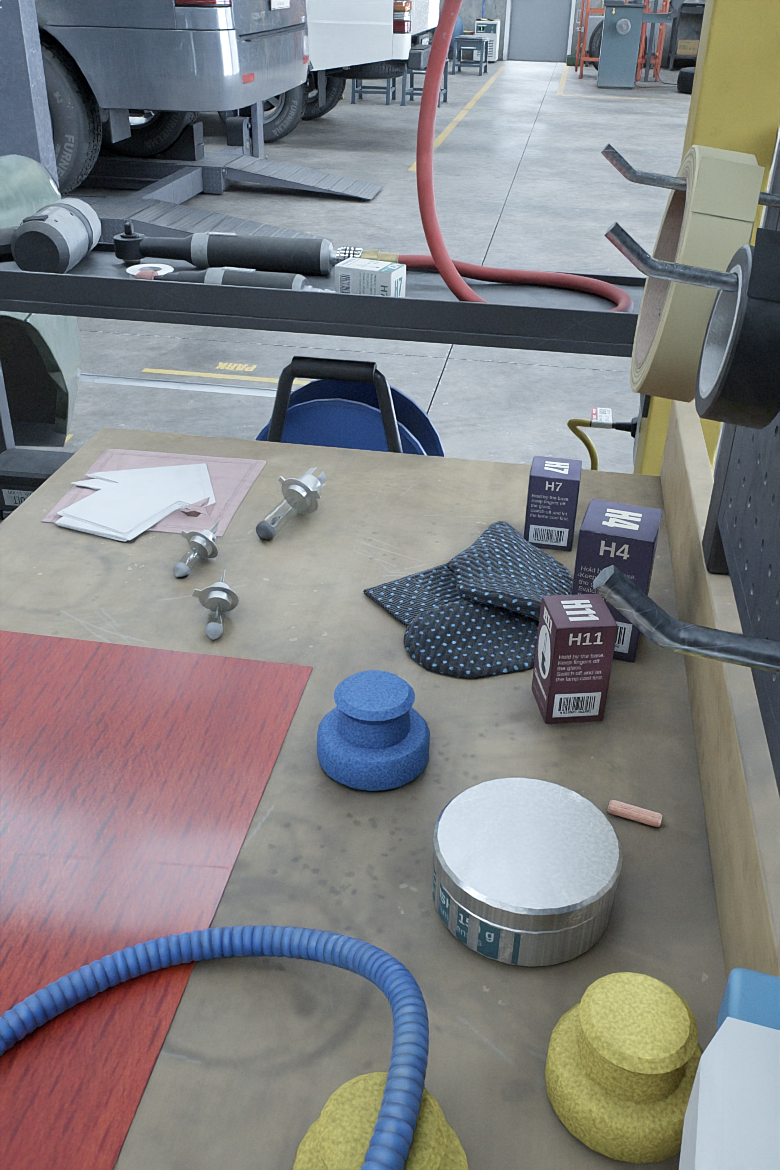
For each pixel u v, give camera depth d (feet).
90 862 1.826
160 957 1.612
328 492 3.118
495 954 1.650
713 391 0.950
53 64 16.538
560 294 3.837
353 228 19.506
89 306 3.596
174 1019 1.563
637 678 2.337
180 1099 1.454
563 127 32.237
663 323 1.308
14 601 2.558
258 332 13.979
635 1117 1.367
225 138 28.792
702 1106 0.534
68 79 16.669
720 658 0.576
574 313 3.332
